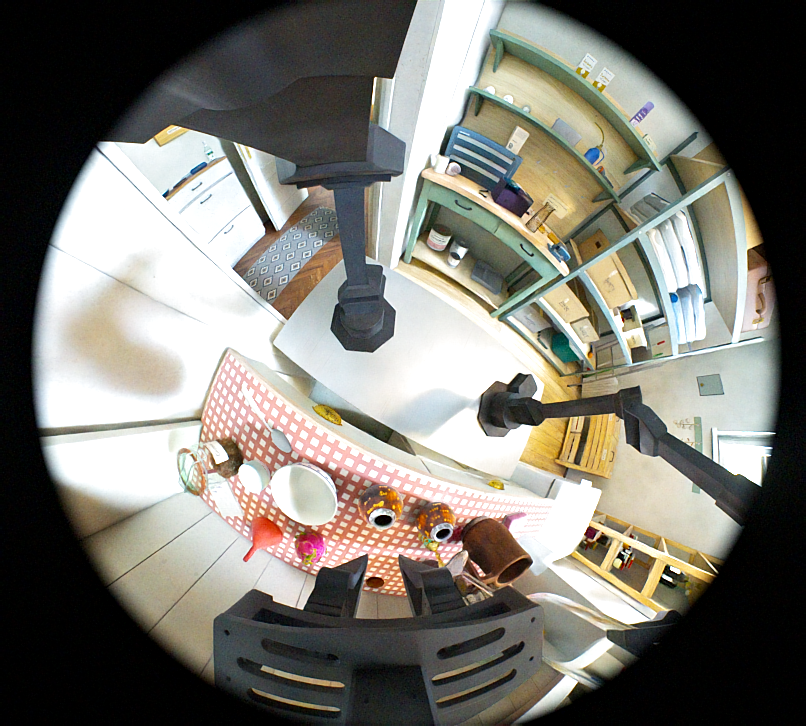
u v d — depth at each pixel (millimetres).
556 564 333
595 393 1328
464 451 478
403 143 57
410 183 610
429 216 1289
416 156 447
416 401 482
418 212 878
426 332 529
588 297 975
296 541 181
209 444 165
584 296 854
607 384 1179
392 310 512
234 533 157
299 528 228
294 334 448
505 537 209
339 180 85
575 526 370
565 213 578
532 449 1323
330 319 479
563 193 475
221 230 685
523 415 400
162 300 82
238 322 288
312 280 1227
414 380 492
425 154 494
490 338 576
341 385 450
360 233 199
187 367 177
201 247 114
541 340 1416
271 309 396
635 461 557
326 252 1305
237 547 130
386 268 550
